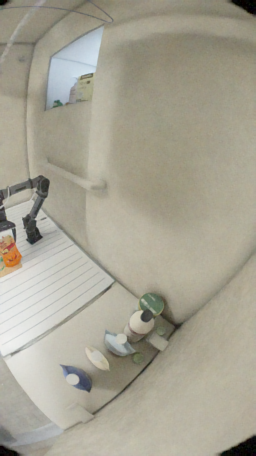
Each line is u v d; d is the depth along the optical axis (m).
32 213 0.815
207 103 0.231
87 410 0.253
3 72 0.500
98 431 0.109
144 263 0.584
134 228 0.550
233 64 0.130
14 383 0.474
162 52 0.211
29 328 0.483
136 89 0.322
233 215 0.298
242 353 0.098
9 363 0.332
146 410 0.133
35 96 0.700
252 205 0.256
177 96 0.267
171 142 0.337
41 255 0.827
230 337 0.154
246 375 0.061
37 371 0.349
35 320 0.521
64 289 0.680
